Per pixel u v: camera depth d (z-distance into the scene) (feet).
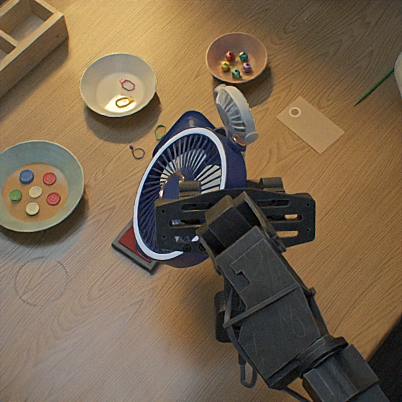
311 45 4.230
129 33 4.296
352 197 3.851
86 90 4.072
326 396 2.139
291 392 2.327
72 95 4.139
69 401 3.476
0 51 4.236
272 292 2.255
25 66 4.153
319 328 2.203
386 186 3.870
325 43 4.233
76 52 4.253
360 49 4.211
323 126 4.015
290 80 4.142
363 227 3.783
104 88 4.130
